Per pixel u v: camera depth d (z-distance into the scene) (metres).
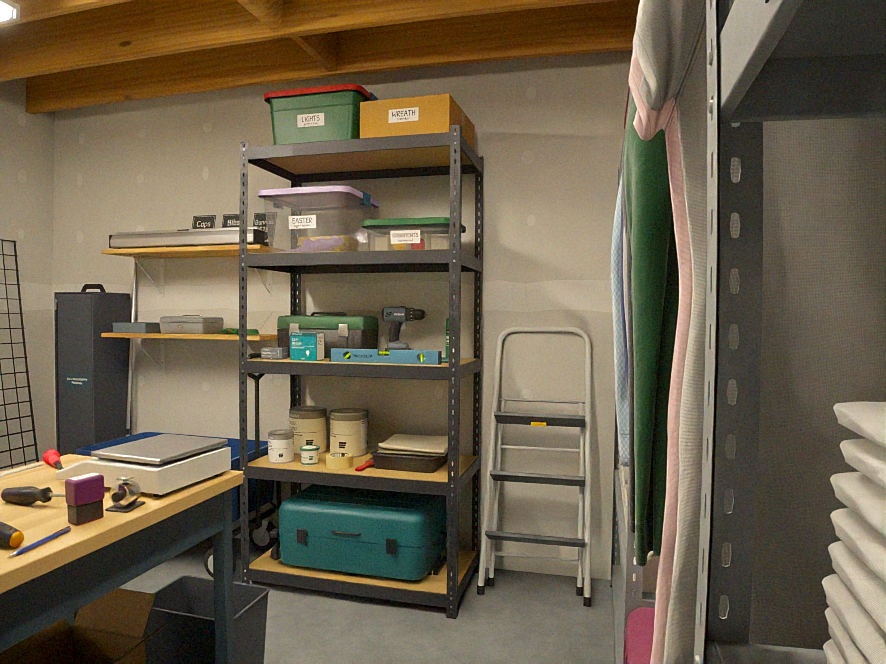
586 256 2.571
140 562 1.157
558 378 2.612
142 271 3.125
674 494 0.598
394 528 2.317
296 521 2.419
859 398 0.490
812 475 0.513
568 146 2.578
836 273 0.488
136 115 3.116
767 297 0.514
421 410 2.767
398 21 2.153
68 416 2.931
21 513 1.113
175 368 3.087
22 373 3.101
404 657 1.971
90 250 3.207
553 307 2.610
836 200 0.483
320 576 2.387
